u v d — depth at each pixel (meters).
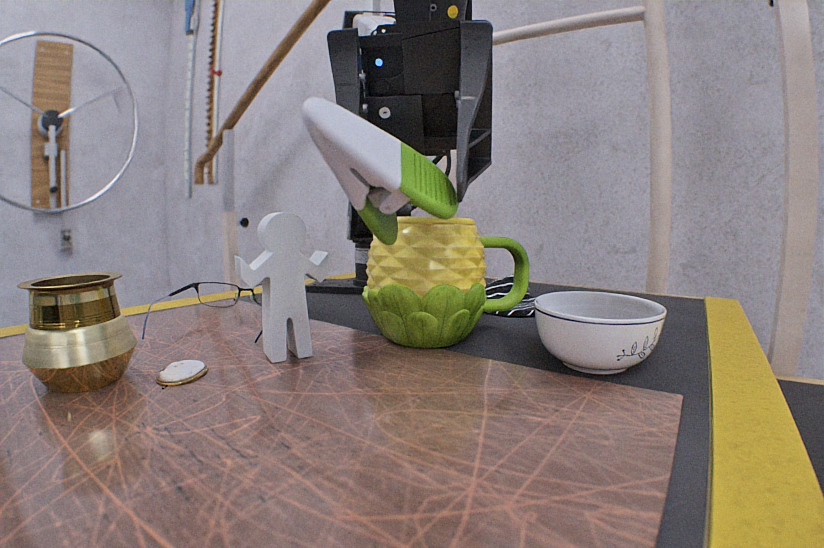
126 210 1.915
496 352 0.328
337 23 1.151
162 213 2.080
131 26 1.771
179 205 1.961
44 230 1.588
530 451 0.179
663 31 0.533
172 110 1.952
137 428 0.186
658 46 0.537
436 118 0.306
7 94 1.362
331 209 1.244
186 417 0.204
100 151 1.765
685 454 0.165
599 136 0.760
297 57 1.278
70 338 0.208
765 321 0.609
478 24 0.239
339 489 0.153
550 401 0.231
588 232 0.800
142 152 1.946
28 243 1.531
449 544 0.123
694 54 0.625
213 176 1.677
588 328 0.250
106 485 0.137
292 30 1.038
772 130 0.565
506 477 0.160
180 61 1.866
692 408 0.209
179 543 0.114
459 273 0.316
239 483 0.152
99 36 1.651
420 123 0.291
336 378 0.271
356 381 0.266
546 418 0.211
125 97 1.824
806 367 0.566
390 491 0.153
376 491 0.152
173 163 1.977
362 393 0.248
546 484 0.154
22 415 0.180
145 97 1.910
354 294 0.577
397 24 0.264
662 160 0.563
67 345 0.206
